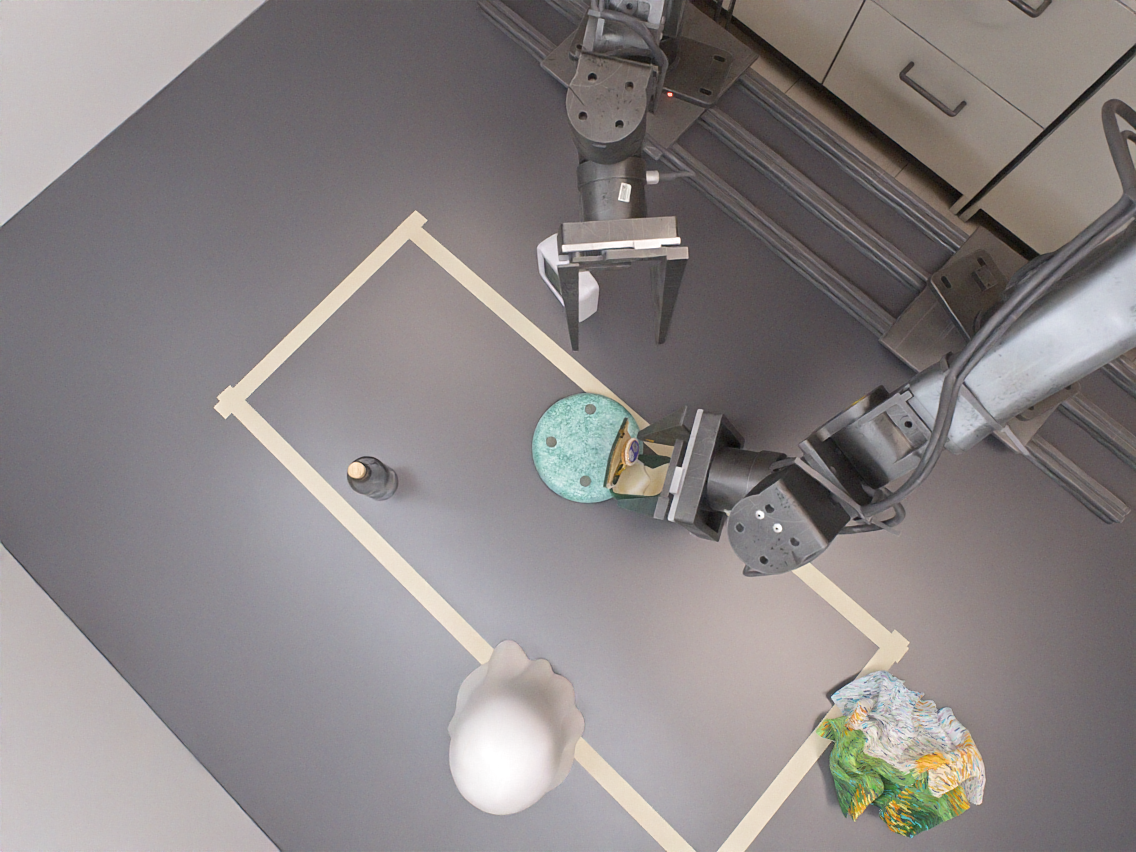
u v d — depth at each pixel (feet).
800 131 2.897
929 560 2.576
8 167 2.712
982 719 2.466
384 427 2.682
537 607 2.547
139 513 2.619
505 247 2.828
